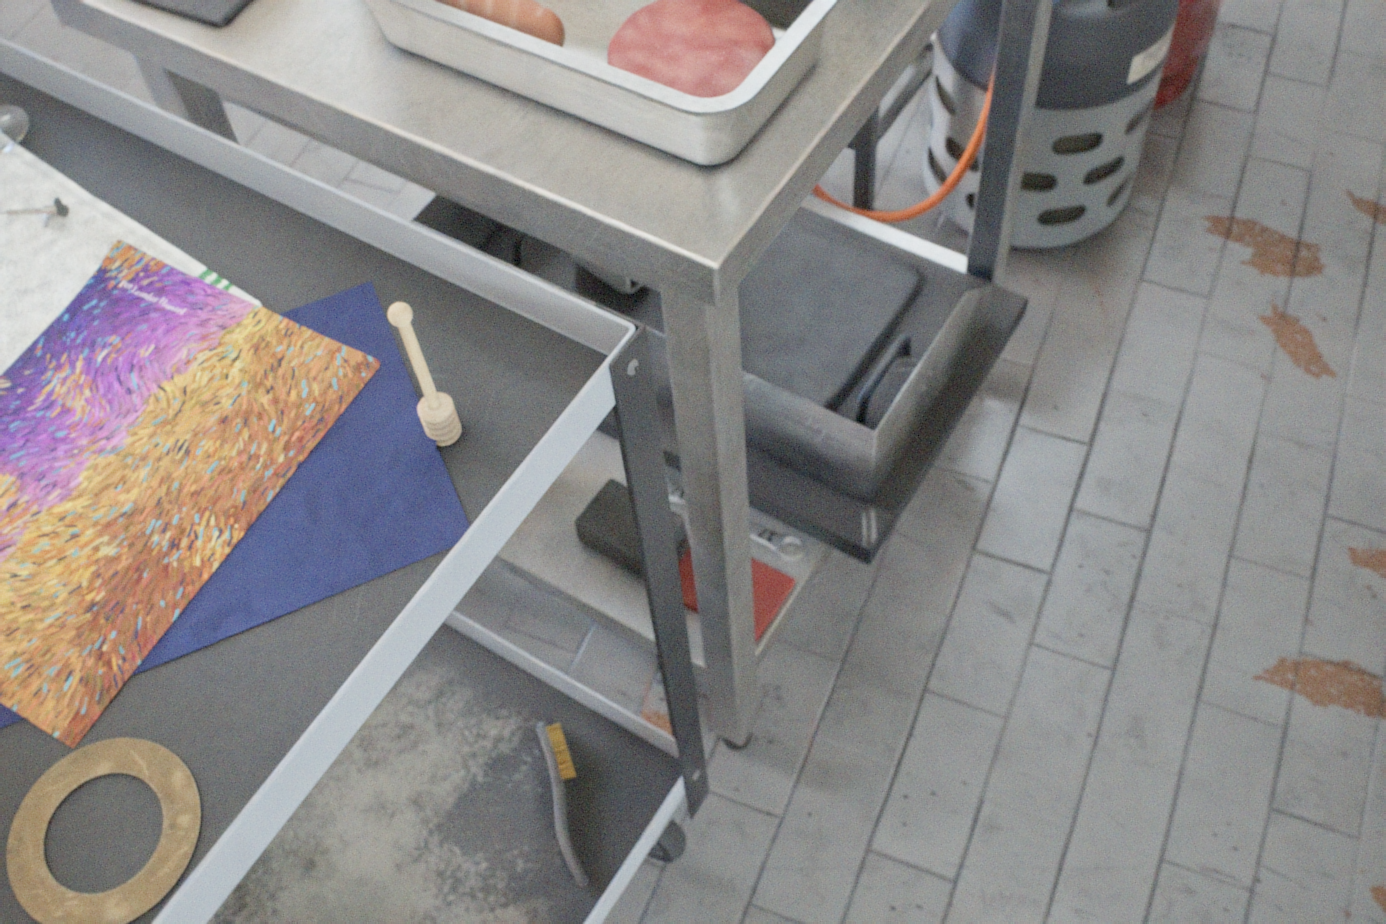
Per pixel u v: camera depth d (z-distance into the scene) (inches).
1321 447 67.34
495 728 53.16
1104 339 72.04
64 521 30.02
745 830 58.28
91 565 29.40
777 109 34.52
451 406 30.04
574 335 32.21
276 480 30.37
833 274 63.95
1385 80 82.09
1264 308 72.54
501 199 34.59
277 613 28.46
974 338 61.43
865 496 56.62
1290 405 68.86
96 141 37.45
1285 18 85.87
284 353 32.45
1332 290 72.95
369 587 28.71
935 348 55.62
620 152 33.99
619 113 33.38
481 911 49.10
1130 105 67.48
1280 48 84.26
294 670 27.71
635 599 56.46
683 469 42.66
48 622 28.65
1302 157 78.75
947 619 63.37
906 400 54.99
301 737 25.39
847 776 59.35
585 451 60.86
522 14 34.96
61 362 32.59
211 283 33.79
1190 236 75.77
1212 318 72.37
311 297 33.52
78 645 28.29
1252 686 60.40
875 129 72.80
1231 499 65.97
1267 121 80.61
